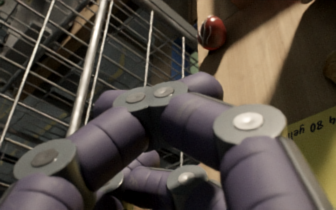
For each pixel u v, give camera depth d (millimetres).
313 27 412
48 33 1010
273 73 428
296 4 451
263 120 96
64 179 100
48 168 102
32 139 1236
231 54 507
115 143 115
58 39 1029
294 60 412
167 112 118
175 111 116
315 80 377
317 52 391
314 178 76
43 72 1104
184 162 1327
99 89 2877
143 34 2697
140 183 157
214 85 132
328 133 321
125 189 161
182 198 143
